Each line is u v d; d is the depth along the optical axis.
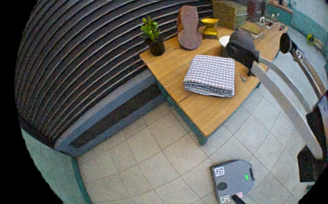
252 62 0.087
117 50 0.642
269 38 0.577
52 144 0.387
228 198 0.352
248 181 0.401
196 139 0.851
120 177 0.634
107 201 0.377
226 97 0.350
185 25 0.541
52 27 0.193
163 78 0.458
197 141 0.838
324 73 0.724
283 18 0.949
